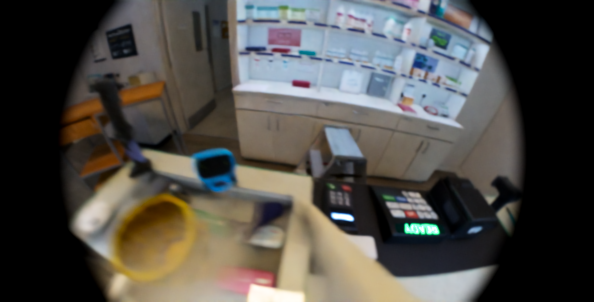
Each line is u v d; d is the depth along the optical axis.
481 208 0.334
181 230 0.327
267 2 1.231
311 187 0.534
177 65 1.881
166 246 0.311
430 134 1.397
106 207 0.340
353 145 1.071
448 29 1.038
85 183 0.973
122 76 1.805
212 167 0.431
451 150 1.895
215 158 0.425
